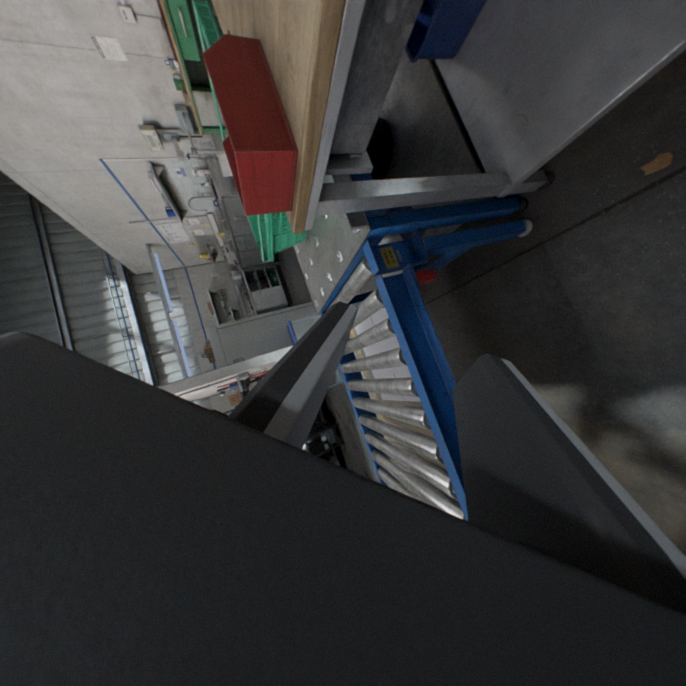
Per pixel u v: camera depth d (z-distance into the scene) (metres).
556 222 0.654
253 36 0.309
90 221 3.431
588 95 0.419
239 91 0.270
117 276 4.909
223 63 0.270
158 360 4.803
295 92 0.242
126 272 4.948
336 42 0.188
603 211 0.568
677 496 0.594
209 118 2.708
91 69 2.056
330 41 0.186
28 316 4.358
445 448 0.484
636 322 0.571
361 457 3.540
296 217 0.379
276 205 0.359
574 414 0.753
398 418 0.632
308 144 0.264
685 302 0.499
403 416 0.601
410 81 0.775
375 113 0.342
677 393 0.545
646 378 0.583
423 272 0.557
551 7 0.429
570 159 0.593
